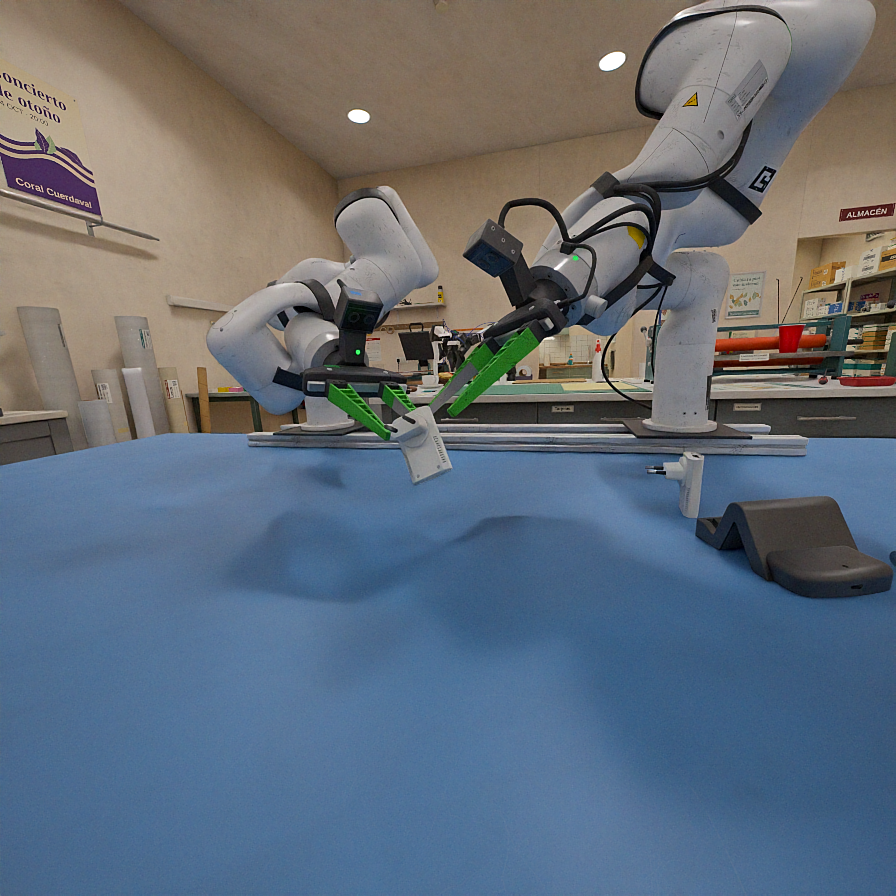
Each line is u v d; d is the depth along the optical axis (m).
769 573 0.305
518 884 0.134
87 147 2.232
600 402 1.588
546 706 0.203
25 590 0.335
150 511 0.517
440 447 0.362
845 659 0.225
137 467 0.767
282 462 0.758
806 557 0.300
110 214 2.352
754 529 0.317
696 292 0.662
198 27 2.587
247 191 3.394
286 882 0.137
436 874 0.138
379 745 0.186
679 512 0.442
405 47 2.822
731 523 0.336
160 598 0.315
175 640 0.265
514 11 2.567
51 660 0.251
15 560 0.392
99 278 2.301
